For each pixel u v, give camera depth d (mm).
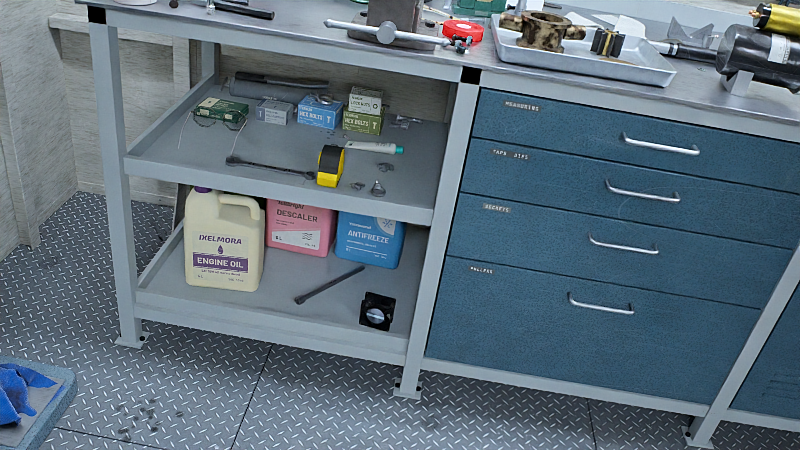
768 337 1471
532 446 1583
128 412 1504
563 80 1197
